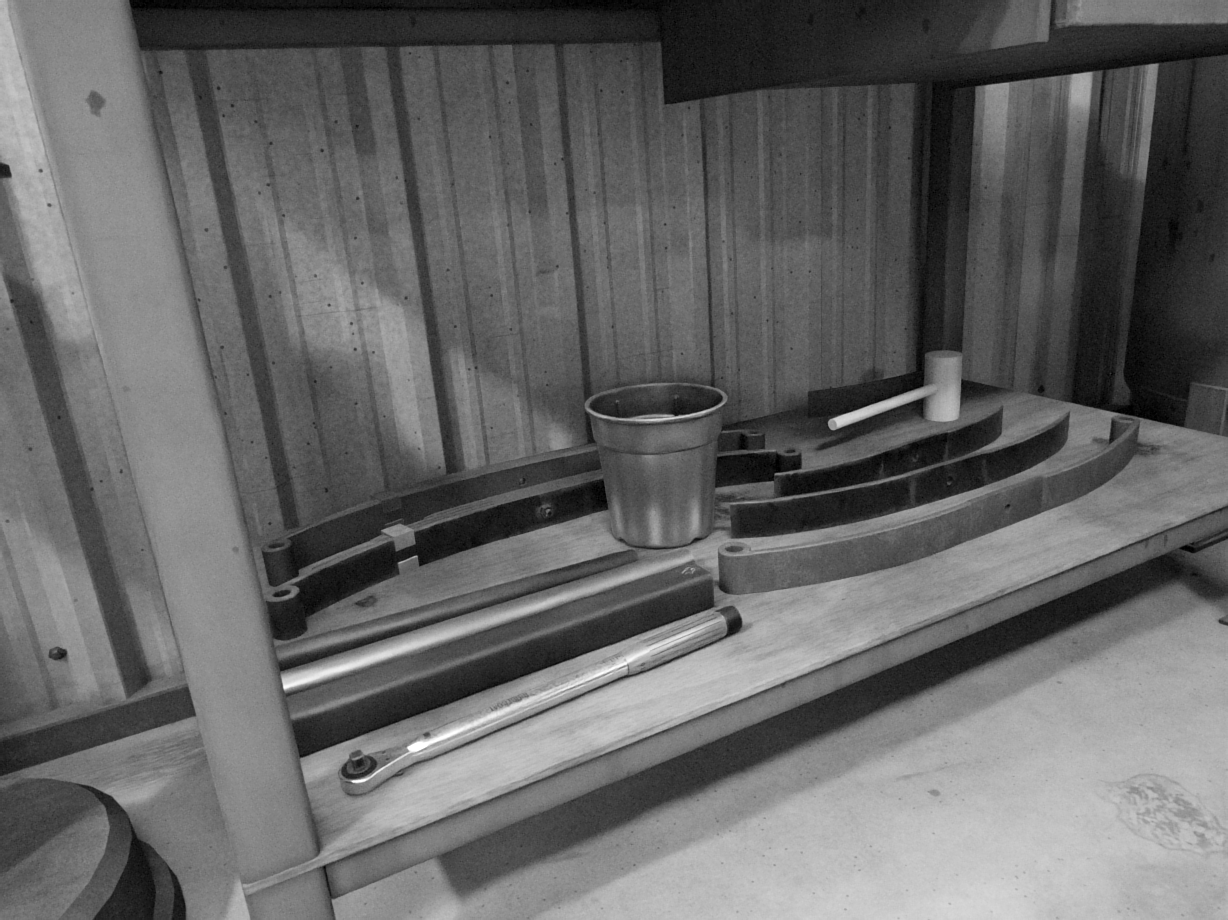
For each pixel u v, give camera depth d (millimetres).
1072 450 1221
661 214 1372
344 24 1004
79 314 1046
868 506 1044
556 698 728
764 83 1021
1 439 1041
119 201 449
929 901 819
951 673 1161
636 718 714
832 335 1594
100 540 1113
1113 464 1106
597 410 1052
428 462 1266
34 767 1115
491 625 831
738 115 1391
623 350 1401
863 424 1401
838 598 876
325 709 696
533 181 1252
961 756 1006
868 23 868
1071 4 707
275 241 1123
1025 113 1677
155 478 489
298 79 1092
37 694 1127
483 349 1292
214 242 1069
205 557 512
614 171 1317
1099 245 1875
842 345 1610
